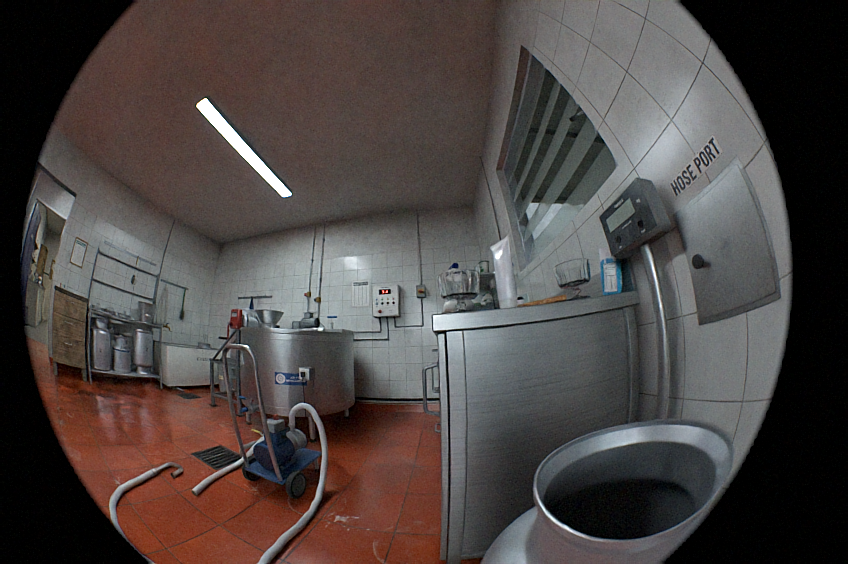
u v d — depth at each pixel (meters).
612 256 0.491
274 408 1.439
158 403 1.226
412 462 1.232
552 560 0.060
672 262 0.306
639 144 0.337
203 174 1.902
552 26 0.425
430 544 0.472
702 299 0.204
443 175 2.465
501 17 0.730
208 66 0.813
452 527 0.352
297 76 1.189
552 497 0.163
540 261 1.144
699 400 0.157
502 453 0.417
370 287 2.944
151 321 1.826
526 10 0.497
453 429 0.444
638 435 0.157
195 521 0.261
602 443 0.187
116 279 1.426
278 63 1.038
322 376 1.692
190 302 2.843
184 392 1.889
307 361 1.650
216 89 1.041
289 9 0.654
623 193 0.386
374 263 3.030
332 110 1.561
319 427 1.034
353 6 0.741
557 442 0.398
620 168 0.444
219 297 3.305
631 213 0.371
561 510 0.195
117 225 1.408
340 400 1.770
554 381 0.448
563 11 0.315
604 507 0.155
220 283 3.384
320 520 0.586
